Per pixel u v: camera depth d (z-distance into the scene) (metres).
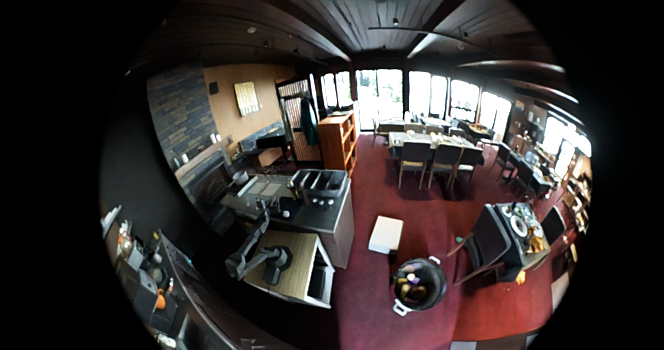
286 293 0.610
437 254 1.385
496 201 1.745
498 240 0.574
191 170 1.346
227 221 2.003
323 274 1.221
